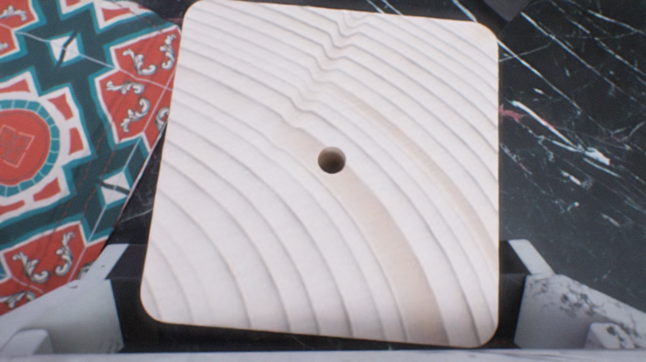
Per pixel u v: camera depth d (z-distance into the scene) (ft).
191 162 0.323
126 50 0.579
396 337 0.303
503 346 0.525
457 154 0.330
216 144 0.327
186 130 0.328
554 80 0.597
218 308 0.303
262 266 0.310
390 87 0.340
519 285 0.337
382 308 0.306
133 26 0.586
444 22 0.352
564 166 0.573
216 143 0.327
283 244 0.313
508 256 0.356
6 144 0.549
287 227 0.316
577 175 0.571
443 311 0.307
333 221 0.318
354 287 0.309
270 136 0.329
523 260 0.350
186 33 0.344
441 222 0.320
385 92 0.339
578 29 0.613
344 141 0.330
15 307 0.511
